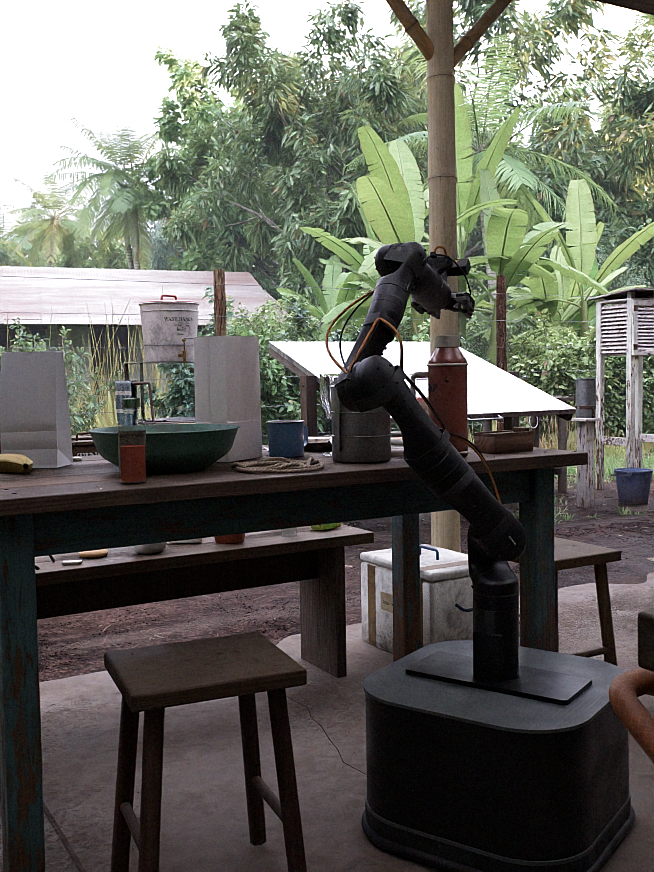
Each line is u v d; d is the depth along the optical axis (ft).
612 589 12.821
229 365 6.643
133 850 6.021
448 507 6.678
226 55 90.531
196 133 102.252
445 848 5.669
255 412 6.944
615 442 22.857
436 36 10.748
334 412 6.488
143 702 4.838
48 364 6.478
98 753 7.568
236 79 90.895
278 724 5.220
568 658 6.642
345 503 6.240
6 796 5.188
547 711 5.625
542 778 5.374
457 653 6.798
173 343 15.336
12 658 5.146
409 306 50.935
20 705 5.181
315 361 19.031
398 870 5.717
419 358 20.472
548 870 5.399
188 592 8.815
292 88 95.166
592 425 20.377
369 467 6.155
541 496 7.051
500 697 5.875
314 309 57.022
